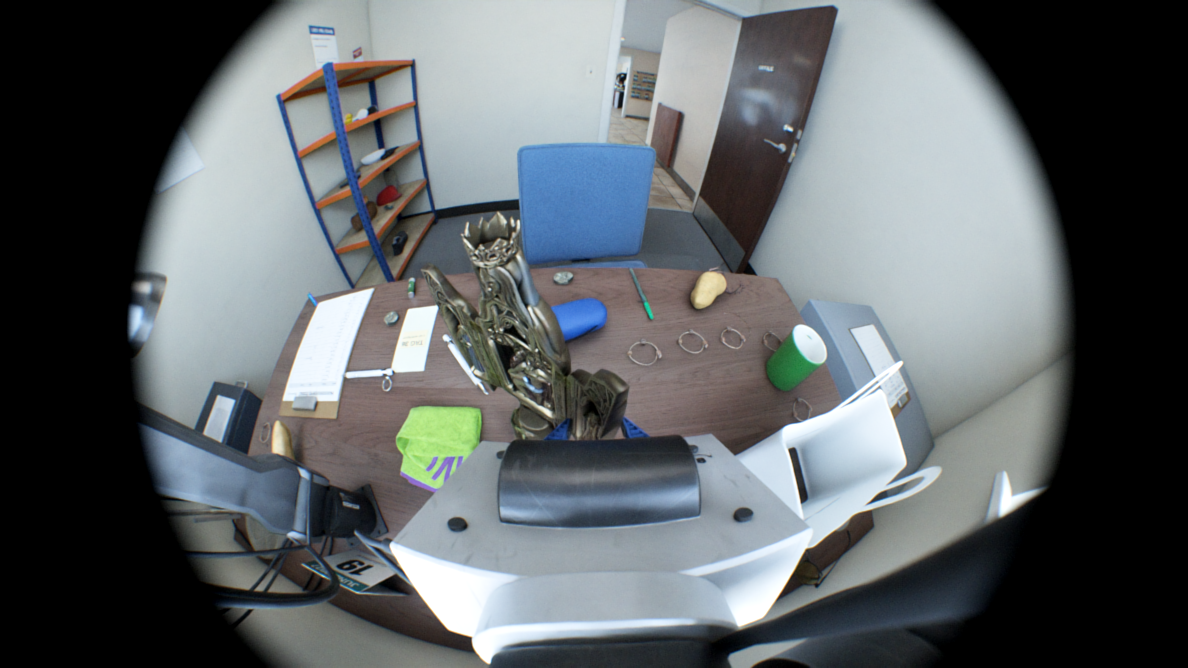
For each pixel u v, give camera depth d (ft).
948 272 1.198
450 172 5.512
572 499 0.222
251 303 1.419
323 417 0.923
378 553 0.185
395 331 1.352
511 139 5.201
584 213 2.779
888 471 0.537
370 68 1.680
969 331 0.962
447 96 3.764
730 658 0.357
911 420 1.347
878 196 2.067
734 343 1.542
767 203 4.296
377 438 0.969
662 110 8.844
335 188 2.779
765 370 1.445
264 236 1.479
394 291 1.542
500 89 4.022
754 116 3.782
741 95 3.863
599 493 0.226
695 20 4.297
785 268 4.645
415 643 0.376
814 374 1.460
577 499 0.222
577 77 4.097
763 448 0.621
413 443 0.917
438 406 1.137
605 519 0.216
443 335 1.351
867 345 1.843
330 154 2.422
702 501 0.242
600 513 0.217
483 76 3.614
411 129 4.130
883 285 2.369
